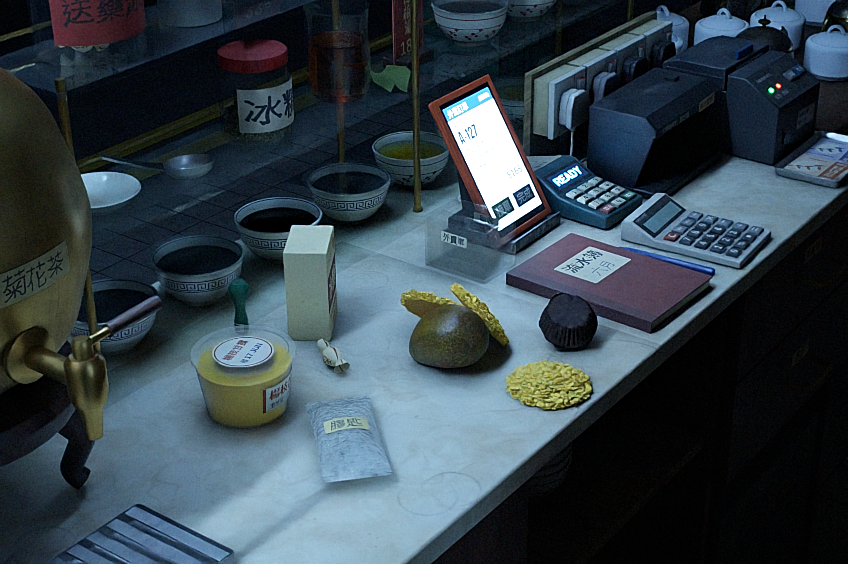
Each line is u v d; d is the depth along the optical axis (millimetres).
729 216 1981
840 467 3007
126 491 1428
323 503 1406
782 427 2347
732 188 2066
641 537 2164
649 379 2039
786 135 2129
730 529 2177
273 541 1354
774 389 2114
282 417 1544
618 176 2044
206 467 1463
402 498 1411
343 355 1659
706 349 1960
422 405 1562
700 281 1776
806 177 2074
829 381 2402
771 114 2101
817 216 1992
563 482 1924
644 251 1866
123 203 1580
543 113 2082
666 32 2287
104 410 1562
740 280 1820
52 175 1231
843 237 2184
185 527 1350
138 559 1307
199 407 1564
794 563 2507
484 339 1593
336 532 1365
